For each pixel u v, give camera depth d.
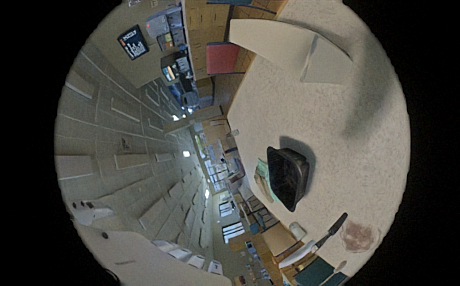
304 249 0.202
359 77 0.057
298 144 0.254
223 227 6.127
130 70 1.740
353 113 0.093
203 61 2.236
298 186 0.206
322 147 0.180
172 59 1.964
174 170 4.547
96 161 0.802
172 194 3.273
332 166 0.160
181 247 1.995
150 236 1.350
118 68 1.345
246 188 5.742
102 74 0.814
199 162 12.313
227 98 3.574
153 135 3.479
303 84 0.174
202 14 0.907
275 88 0.264
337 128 0.133
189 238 2.860
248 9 0.746
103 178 0.871
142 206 1.672
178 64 2.142
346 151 0.122
